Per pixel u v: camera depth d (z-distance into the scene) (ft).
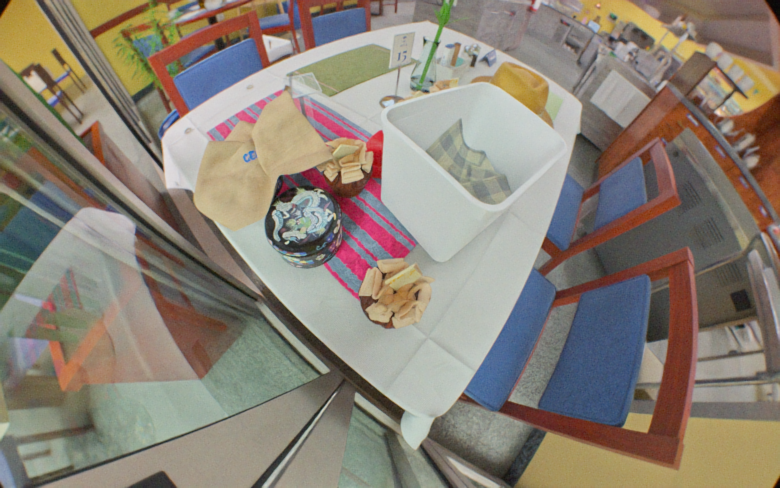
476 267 1.123
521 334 1.865
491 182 1.197
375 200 1.203
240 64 2.080
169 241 1.278
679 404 0.509
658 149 1.544
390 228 1.146
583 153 5.962
